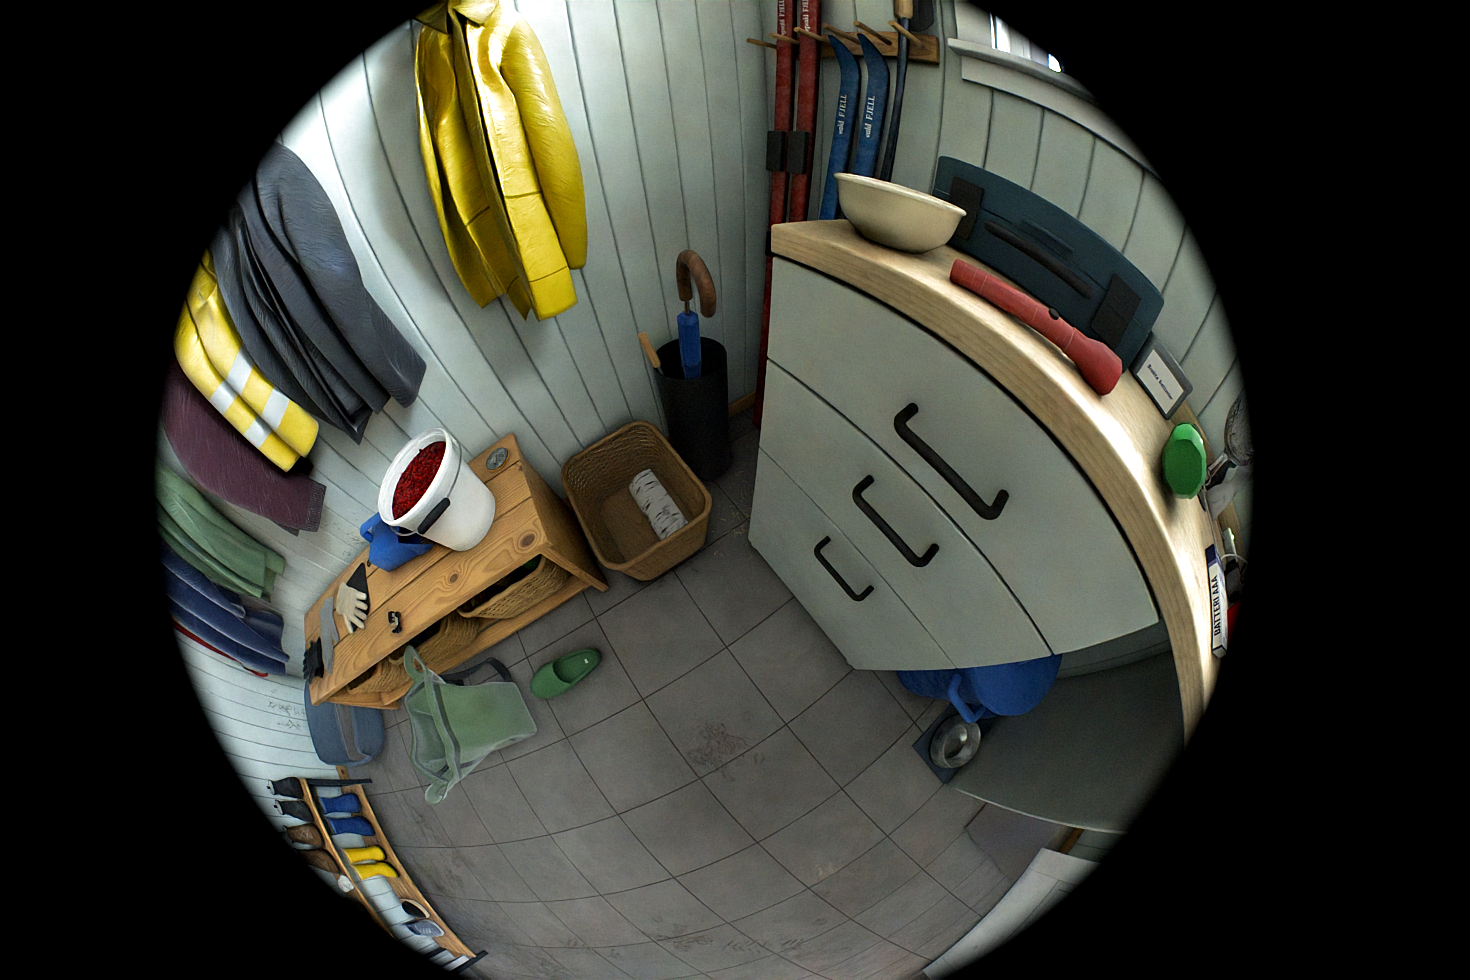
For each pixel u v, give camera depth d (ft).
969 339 0.489
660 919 0.966
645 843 1.647
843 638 2.138
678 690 2.566
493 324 1.733
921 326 0.607
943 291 0.497
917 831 1.313
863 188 0.508
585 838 1.636
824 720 2.273
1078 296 0.410
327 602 1.552
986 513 0.557
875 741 2.061
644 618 2.964
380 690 1.899
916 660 1.315
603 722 2.403
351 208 0.460
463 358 1.746
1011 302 0.423
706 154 1.521
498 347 1.880
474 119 0.463
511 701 2.281
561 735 2.310
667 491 3.692
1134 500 0.209
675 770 2.127
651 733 2.342
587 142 1.102
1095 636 0.323
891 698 2.270
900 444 0.866
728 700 2.484
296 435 0.777
